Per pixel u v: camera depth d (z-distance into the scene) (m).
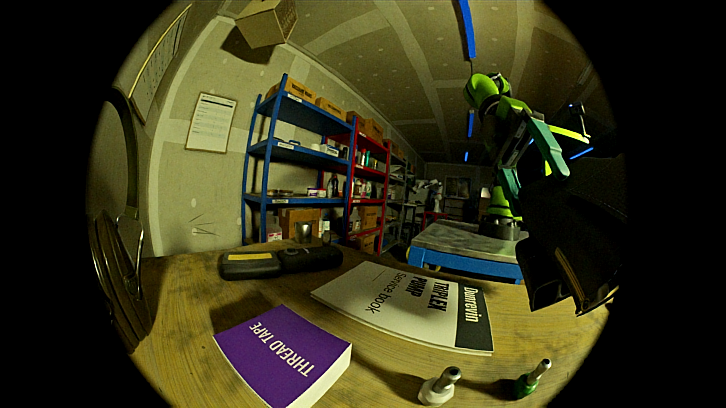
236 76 0.899
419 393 0.057
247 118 1.117
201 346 0.059
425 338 0.114
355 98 2.319
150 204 0.520
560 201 0.063
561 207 0.058
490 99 0.164
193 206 0.847
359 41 1.202
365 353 0.105
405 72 1.652
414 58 1.355
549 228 0.070
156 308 0.055
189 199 0.815
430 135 3.733
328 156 1.409
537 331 0.071
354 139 1.696
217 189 1.013
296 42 1.168
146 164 0.415
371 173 2.238
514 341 0.078
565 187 0.069
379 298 0.183
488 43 0.737
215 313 0.104
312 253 0.249
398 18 0.824
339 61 1.560
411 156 5.008
